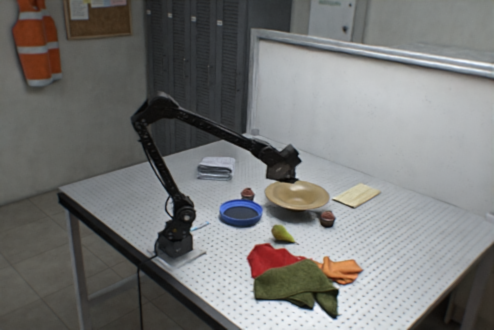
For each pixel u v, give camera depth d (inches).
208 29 137.62
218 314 53.54
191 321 100.46
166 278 59.37
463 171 78.66
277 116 106.35
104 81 157.32
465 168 78.27
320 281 56.90
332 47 89.08
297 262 59.38
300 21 136.53
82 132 157.20
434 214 77.92
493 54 96.32
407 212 78.21
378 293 58.15
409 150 84.65
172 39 150.22
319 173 92.05
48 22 135.11
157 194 80.91
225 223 72.55
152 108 54.05
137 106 170.13
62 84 146.97
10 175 143.83
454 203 81.25
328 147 98.13
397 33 116.71
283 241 68.48
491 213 76.00
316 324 52.46
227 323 52.23
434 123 80.10
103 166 167.43
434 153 81.38
